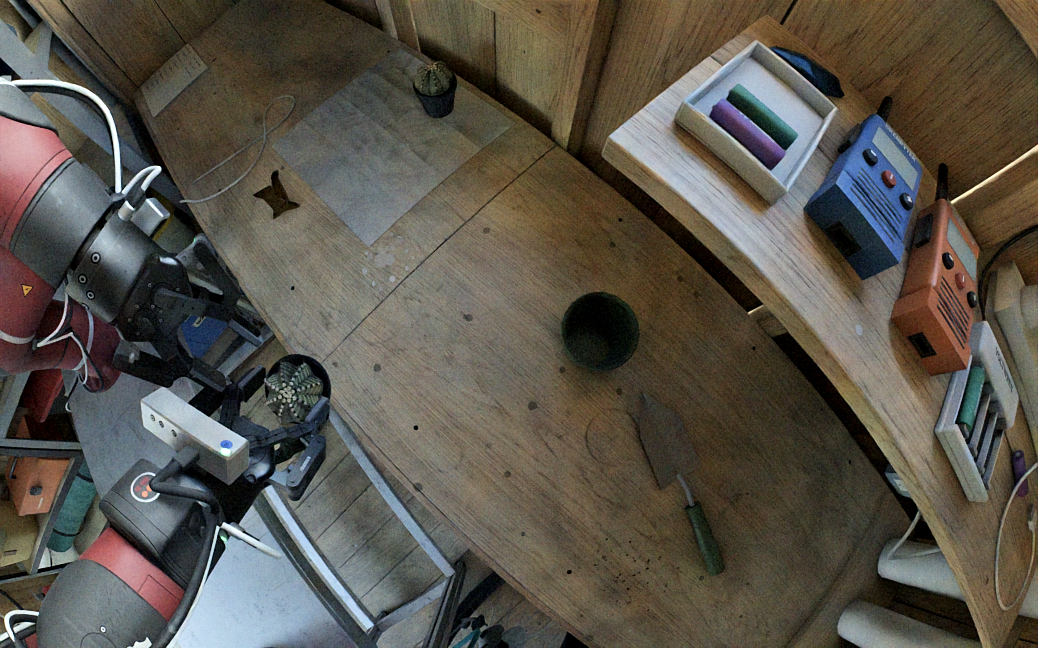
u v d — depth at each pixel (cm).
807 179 19.8
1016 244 17.8
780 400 57.0
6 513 63.0
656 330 59.0
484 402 56.5
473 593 126.0
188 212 82.7
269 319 58.5
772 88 20.9
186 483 22.0
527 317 59.0
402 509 123.7
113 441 57.8
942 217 16.6
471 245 61.2
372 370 57.1
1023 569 13.4
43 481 74.5
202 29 78.4
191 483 22.3
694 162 19.7
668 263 61.2
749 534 52.7
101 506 15.7
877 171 16.7
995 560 14.1
